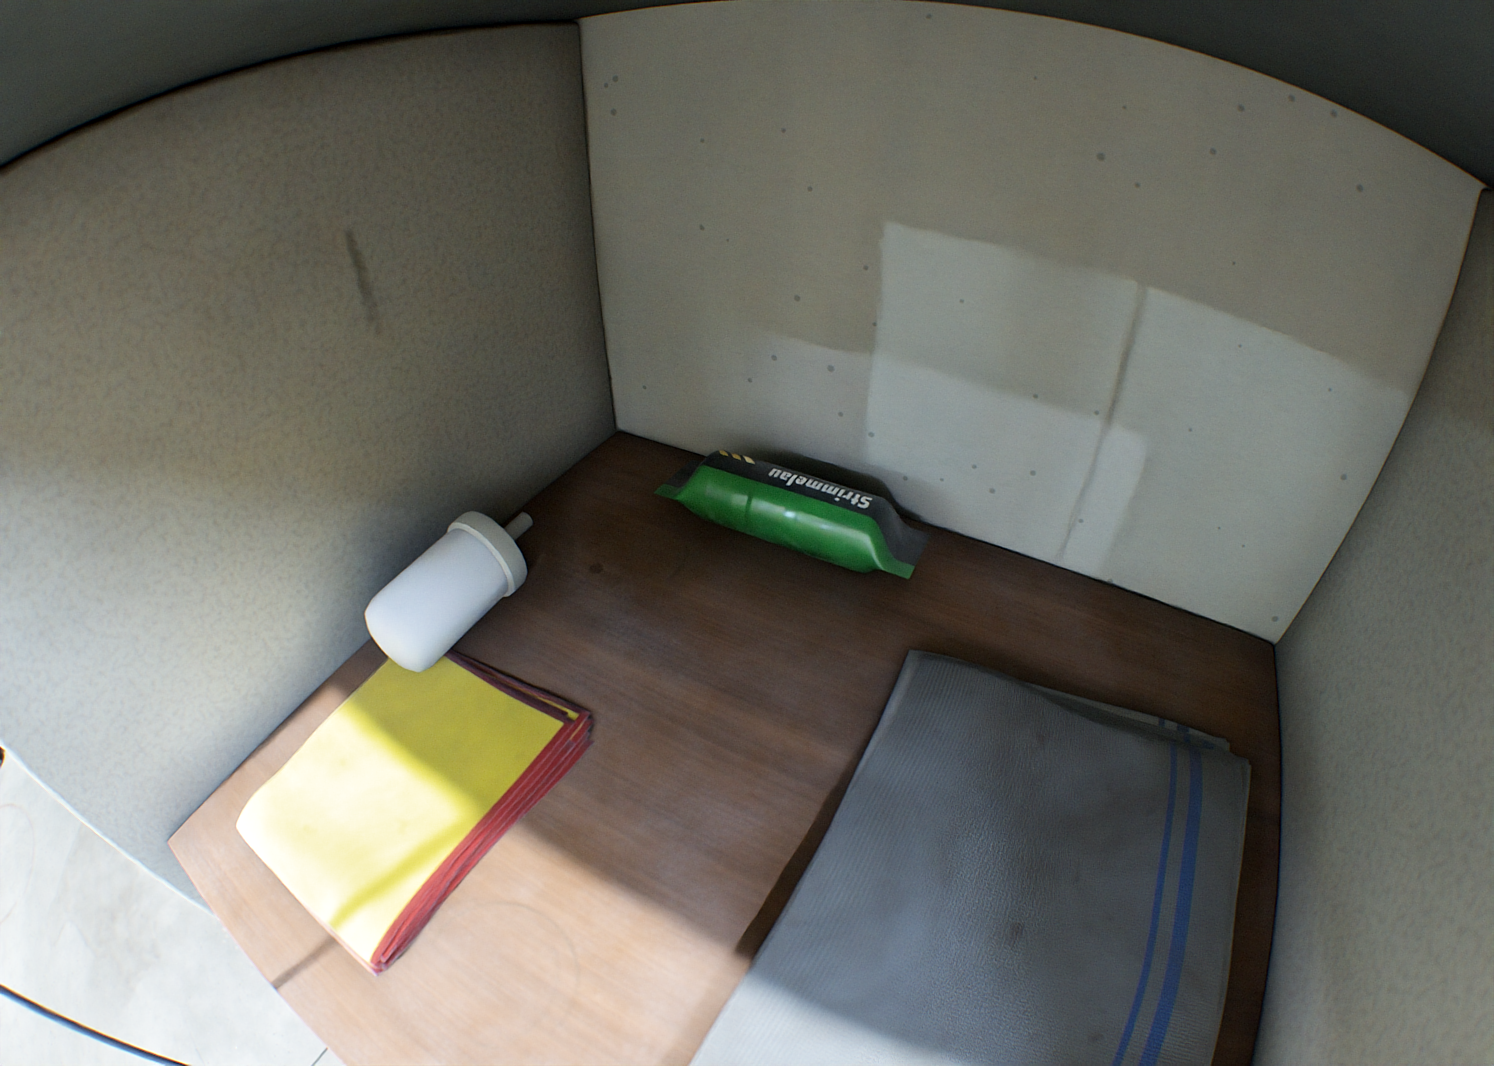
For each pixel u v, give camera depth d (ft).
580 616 1.369
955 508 1.554
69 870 1.814
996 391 1.326
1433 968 0.342
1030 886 0.852
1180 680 1.204
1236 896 0.797
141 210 0.586
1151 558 1.350
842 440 1.600
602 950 0.843
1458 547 0.601
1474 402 0.585
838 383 1.509
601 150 1.398
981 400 1.356
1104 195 0.971
